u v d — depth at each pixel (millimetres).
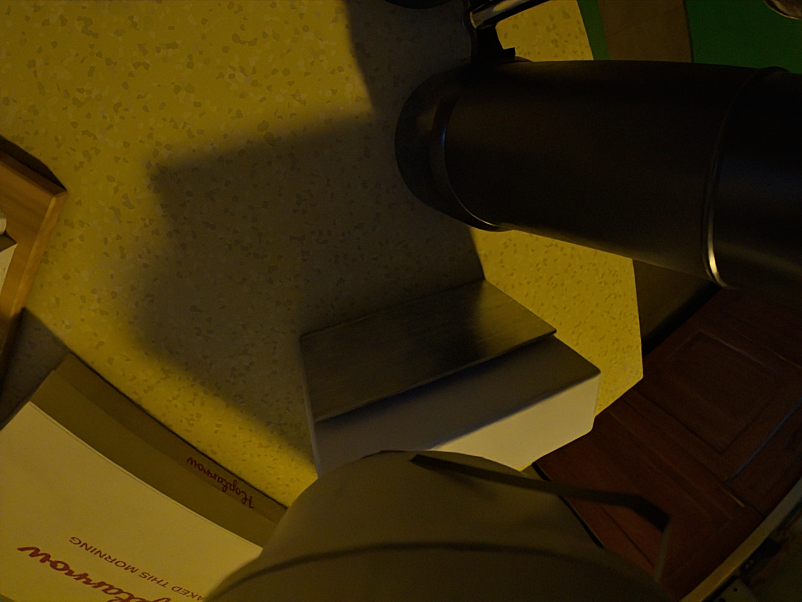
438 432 175
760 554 779
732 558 796
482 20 162
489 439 180
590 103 104
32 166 169
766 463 954
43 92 158
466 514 58
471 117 157
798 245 59
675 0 1031
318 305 259
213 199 212
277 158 215
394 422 186
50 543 194
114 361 226
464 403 189
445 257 277
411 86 223
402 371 207
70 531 195
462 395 194
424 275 277
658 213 89
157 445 237
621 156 95
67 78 160
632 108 92
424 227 262
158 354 235
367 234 251
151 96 180
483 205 172
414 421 184
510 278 304
